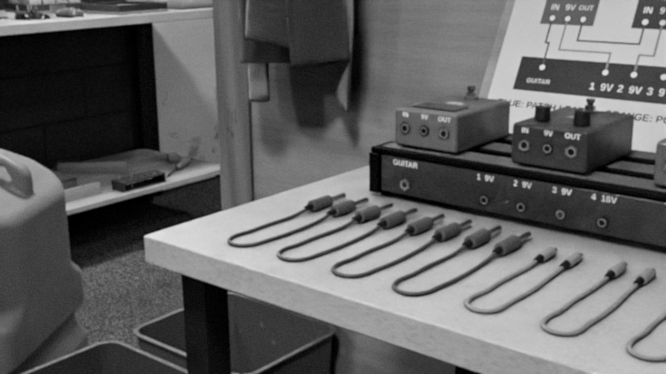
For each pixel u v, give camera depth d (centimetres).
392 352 159.9
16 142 336.1
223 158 177.3
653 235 82.9
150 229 346.3
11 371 193.9
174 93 392.8
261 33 135.6
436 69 141.1
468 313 70.3
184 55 393.7
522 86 117.4
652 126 105.7
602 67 111.5
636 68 108.9
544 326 66.9
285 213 97.5
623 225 84.6
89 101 358.7
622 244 86.2
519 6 121.1
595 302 72.2
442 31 138.9
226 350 95.0
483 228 87.3
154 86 381.4
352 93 153.3
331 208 95.9
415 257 83.2
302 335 169.5
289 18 136.2
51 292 210.8
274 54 143.3
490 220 94.2
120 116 371.9
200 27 398.4
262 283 80.2
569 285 75.9
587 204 86.6
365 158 154.4
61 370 152.3
